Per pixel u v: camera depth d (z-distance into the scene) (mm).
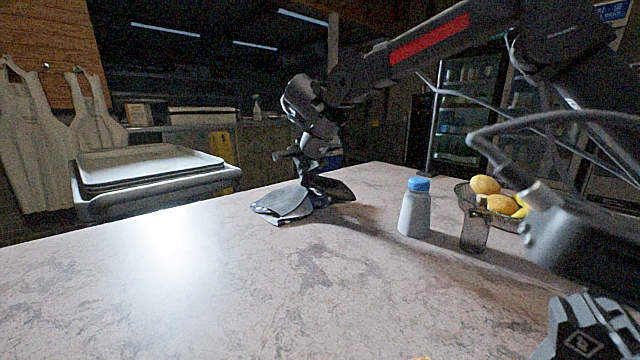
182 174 888
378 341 250
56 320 273
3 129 1284
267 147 2459
